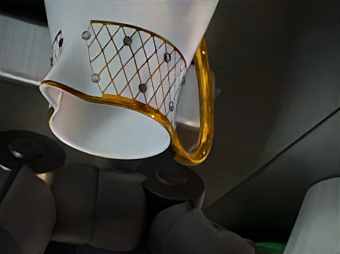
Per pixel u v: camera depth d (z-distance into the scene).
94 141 0.239
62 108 0.230
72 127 0.234
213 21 0.359
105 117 0.244
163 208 0.100
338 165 0.518
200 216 0.098
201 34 0.233
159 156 0.411
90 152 0.238
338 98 0.422
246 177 0.560
